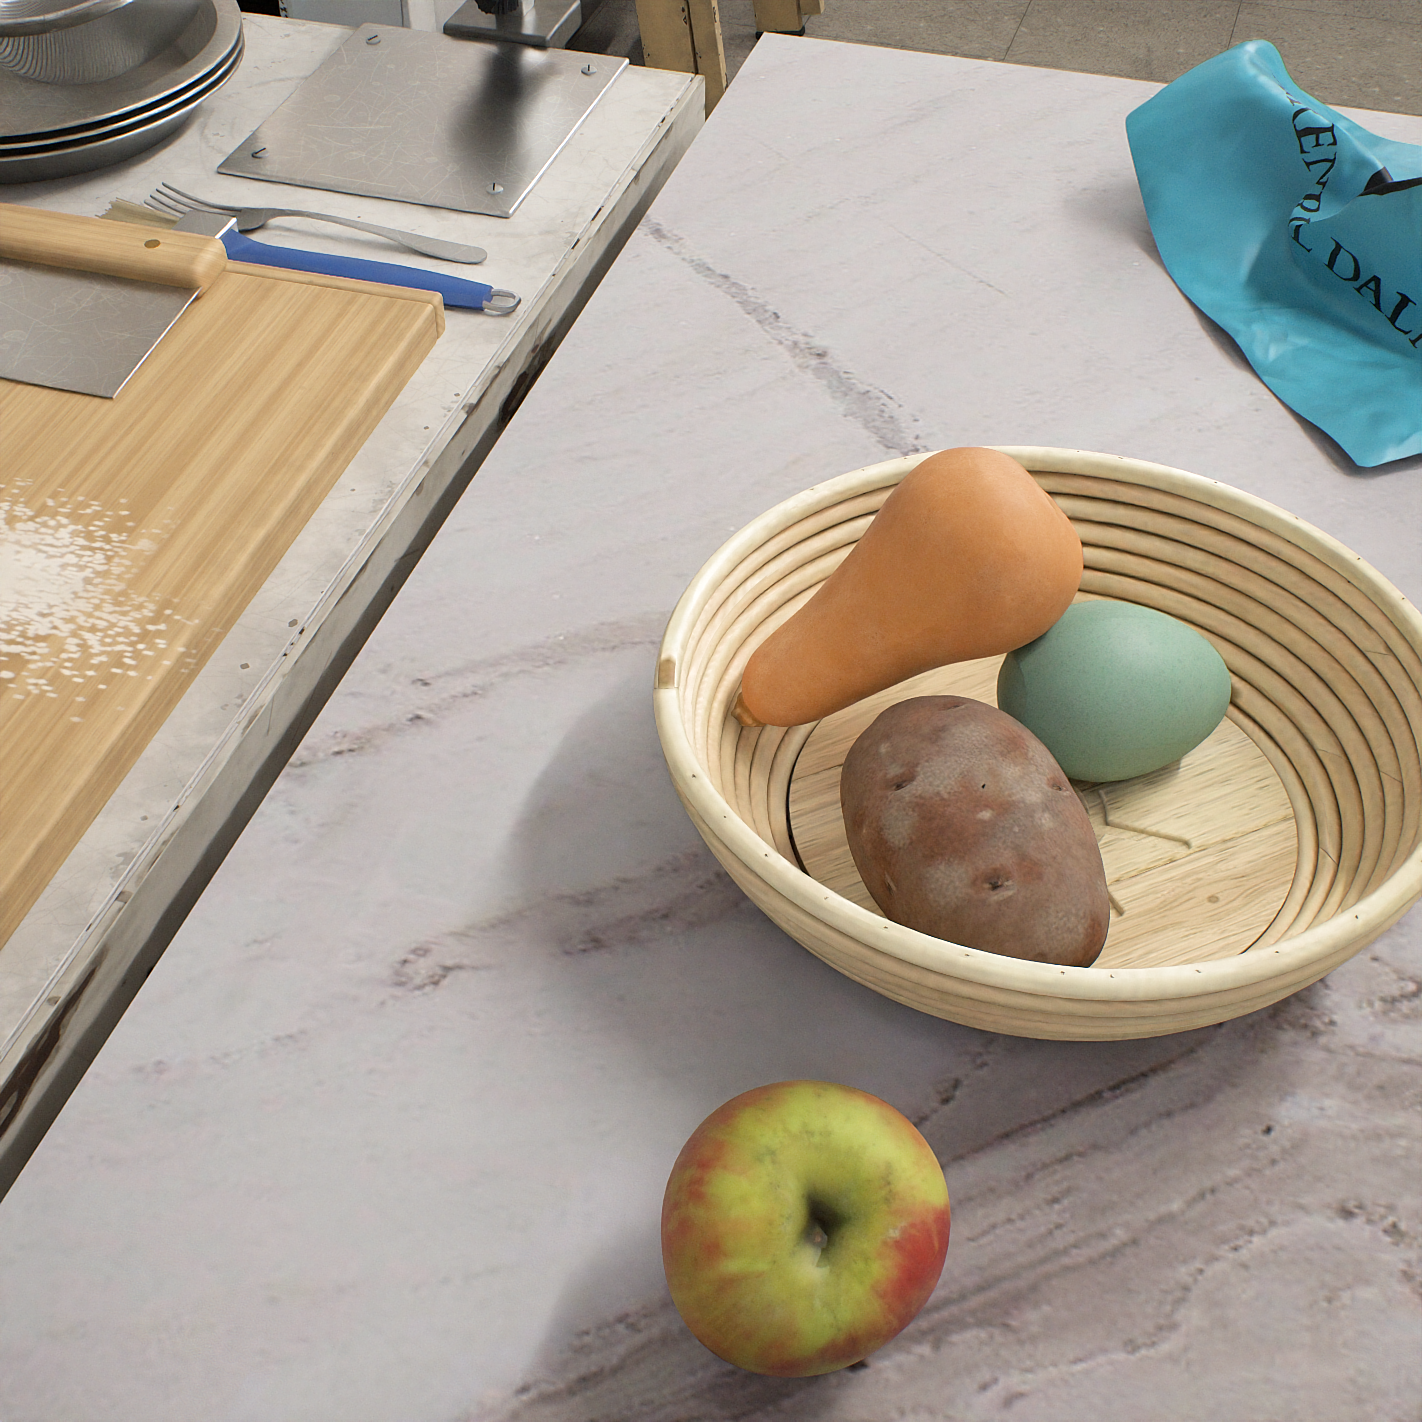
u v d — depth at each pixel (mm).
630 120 1190
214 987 647
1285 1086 620
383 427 962
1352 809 673
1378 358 900
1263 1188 593
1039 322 935
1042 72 1123
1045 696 667
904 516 650
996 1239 580
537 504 833
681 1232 522
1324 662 707
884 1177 520
